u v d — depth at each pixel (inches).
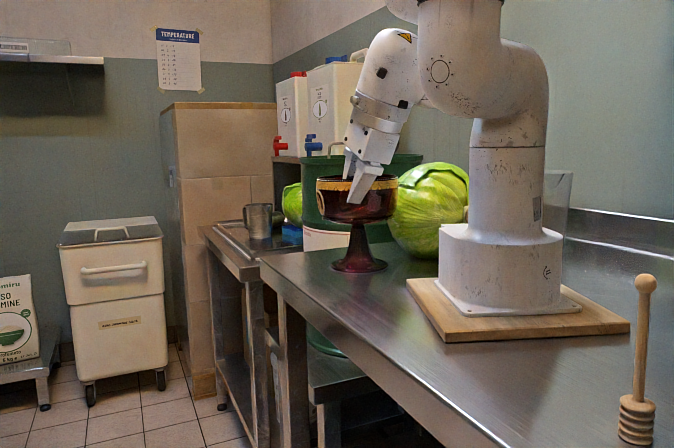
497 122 21.16
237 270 51.52
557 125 40.40
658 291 24.96
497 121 21.16
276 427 60.09
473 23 16.79
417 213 30.33
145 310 82.34
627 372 16.56
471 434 13.95
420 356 18.14
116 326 80.82
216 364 78.87
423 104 25.68
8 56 78.97
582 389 15.53
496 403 14.82
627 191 35.33
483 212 21.39
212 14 102.55
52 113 93.50
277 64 105.79
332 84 56.11
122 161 99.49
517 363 17.40
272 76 109.32
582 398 15.00
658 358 17.54
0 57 78.57
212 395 84.85
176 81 101.34
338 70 55.65
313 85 61.38
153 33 98.59
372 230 41.81
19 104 91.21
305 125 68.92
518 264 20.29
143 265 78.88
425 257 32.32
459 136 52.01
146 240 80.45
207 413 79.87
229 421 77.44
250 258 54.31
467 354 18.21
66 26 92.51
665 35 32.00
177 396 85.46
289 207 62.92
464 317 20.53
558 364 17.26
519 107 20.18
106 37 95.39
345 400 65.96
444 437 15.22
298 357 34.50
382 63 24.14
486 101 18.20
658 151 33.06
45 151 93.89
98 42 94.96
